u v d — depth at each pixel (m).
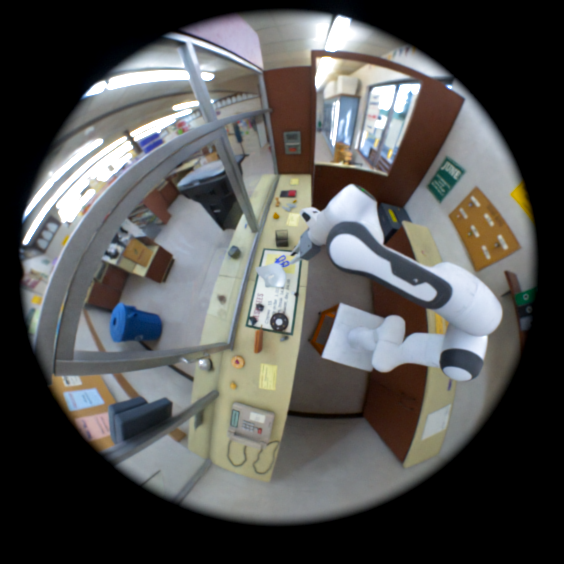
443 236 0.643
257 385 0.498
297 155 1.035
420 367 0.463
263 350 0.578
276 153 1.045
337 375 1.135
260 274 0.728
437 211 0.676
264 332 0.617
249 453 0.297
